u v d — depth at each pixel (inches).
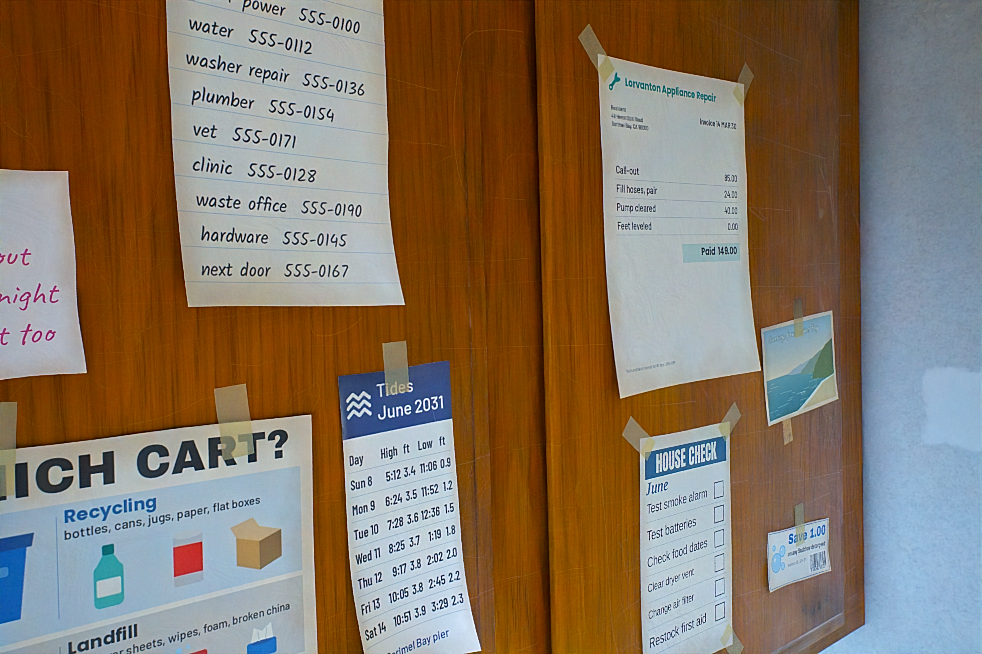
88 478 16.63
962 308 37.58
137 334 17.31
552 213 25.79
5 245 15.69
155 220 17.52
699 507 30.66
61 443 16.38
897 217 39.46
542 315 26.29
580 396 26.33
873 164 40.16
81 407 16.61
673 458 29.56
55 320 16.23
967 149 37.13
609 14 27.02
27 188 15.91
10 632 15.77
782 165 34.28
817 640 37.39
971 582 37.90
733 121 31.77
